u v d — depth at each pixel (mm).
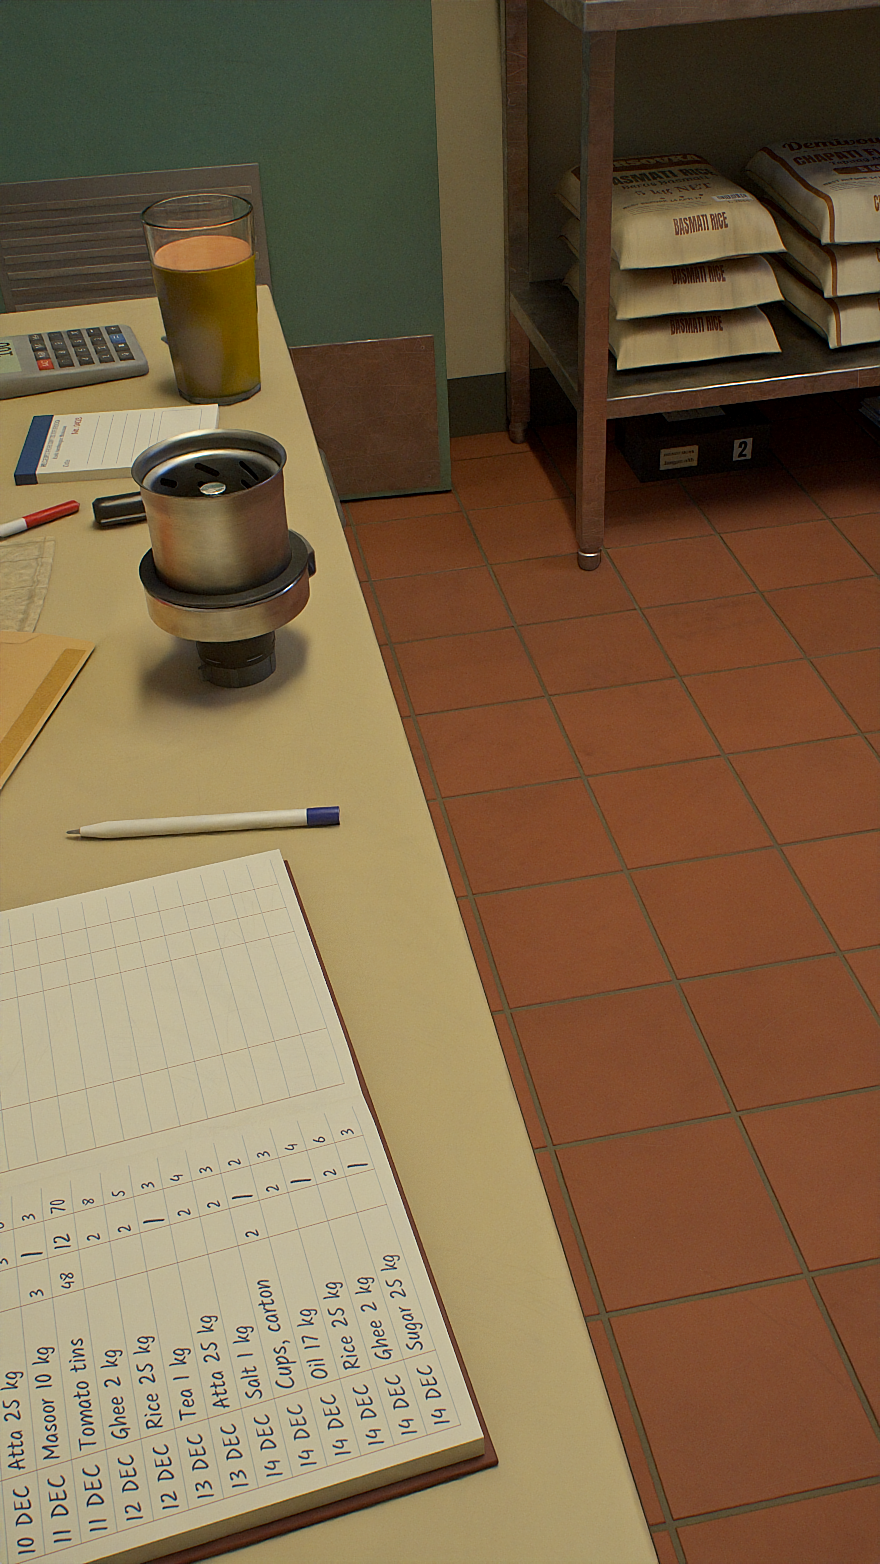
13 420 1243
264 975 700
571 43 2555
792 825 1971
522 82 2511
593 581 2485
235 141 2346
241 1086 649
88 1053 666
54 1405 535
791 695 2204
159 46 2253
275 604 865
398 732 872
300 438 1191
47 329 1402
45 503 1122
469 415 2920
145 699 911
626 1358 1384
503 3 2442
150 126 2318
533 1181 619
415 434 2673
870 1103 1604
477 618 2410
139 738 879
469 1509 513
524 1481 520
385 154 2385
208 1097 646
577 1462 525
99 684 926
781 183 2486
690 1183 1533
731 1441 1317
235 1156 619
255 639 900
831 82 2676
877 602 2395
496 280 2773
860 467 2766
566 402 2943
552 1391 546
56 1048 669
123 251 2421
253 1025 675
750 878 1894
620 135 2661
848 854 1921
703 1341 1394
